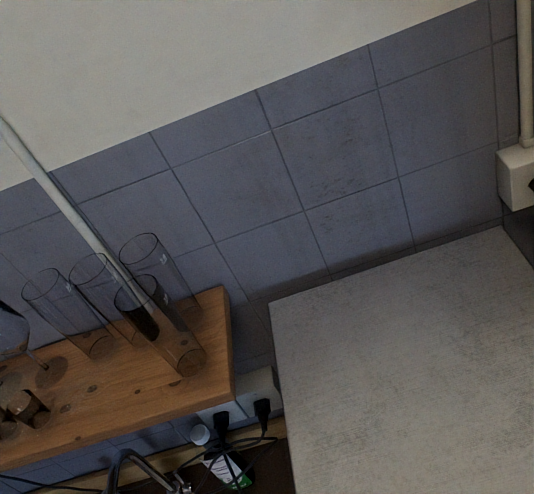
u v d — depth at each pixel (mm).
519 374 640
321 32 629
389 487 600
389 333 747
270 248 848
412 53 660
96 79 636
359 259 887
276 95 676
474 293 745
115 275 748
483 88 703
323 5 609
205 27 610
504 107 726
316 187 779
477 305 729
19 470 1207
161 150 709
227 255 847
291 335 807
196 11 598
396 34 641
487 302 727
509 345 671
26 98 641
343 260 884
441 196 817
